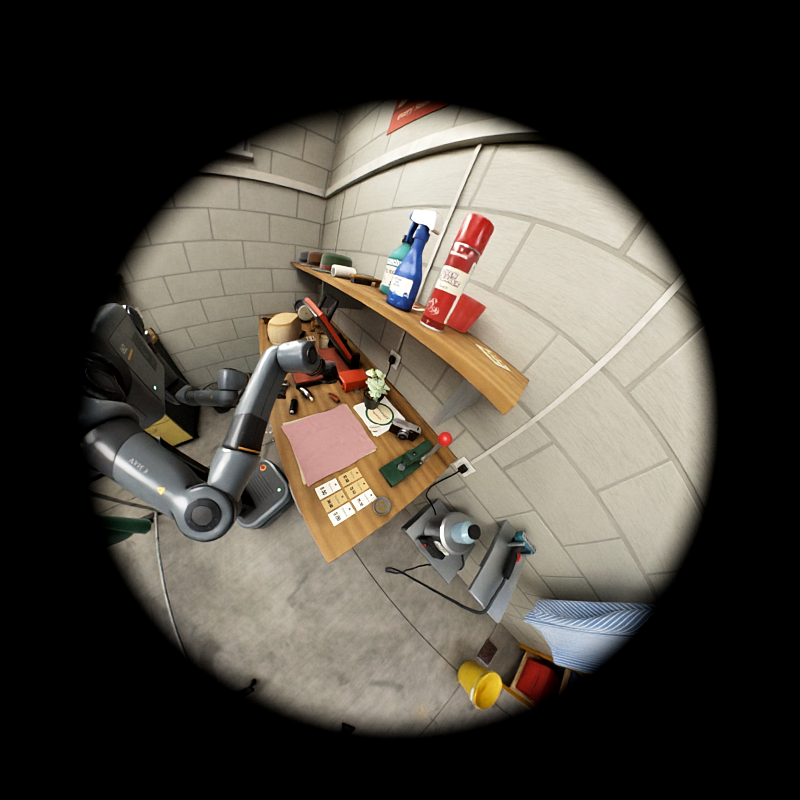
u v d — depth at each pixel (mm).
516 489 483
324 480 503
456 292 221
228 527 144
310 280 1057
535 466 410
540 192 126
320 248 967
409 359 700
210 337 887
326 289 625
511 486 498
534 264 232
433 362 605
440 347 246
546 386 329
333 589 758
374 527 458
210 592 412
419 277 265
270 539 816
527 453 423
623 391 184
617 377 188
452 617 780
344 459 577
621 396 189
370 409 783
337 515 444
